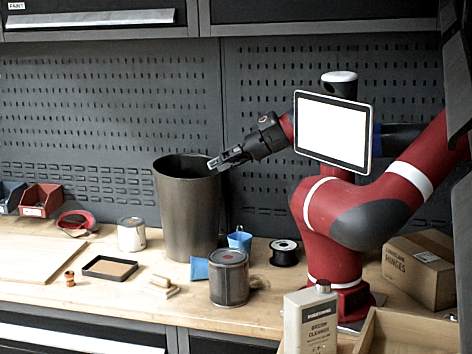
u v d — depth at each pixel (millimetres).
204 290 1883
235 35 1779
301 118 1635
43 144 2374
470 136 743
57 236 2326
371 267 1936
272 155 2068
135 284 1948
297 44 1917
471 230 399
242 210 2175
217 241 2070
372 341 1556
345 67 1891
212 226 2006
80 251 2194
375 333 1567
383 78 1863
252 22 1770
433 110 1845
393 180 1407
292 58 1937
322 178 1525
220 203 2196
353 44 1860
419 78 1828
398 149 1690
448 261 1686
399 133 1685
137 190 2291
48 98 2297
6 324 2033
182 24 1823
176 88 2106
